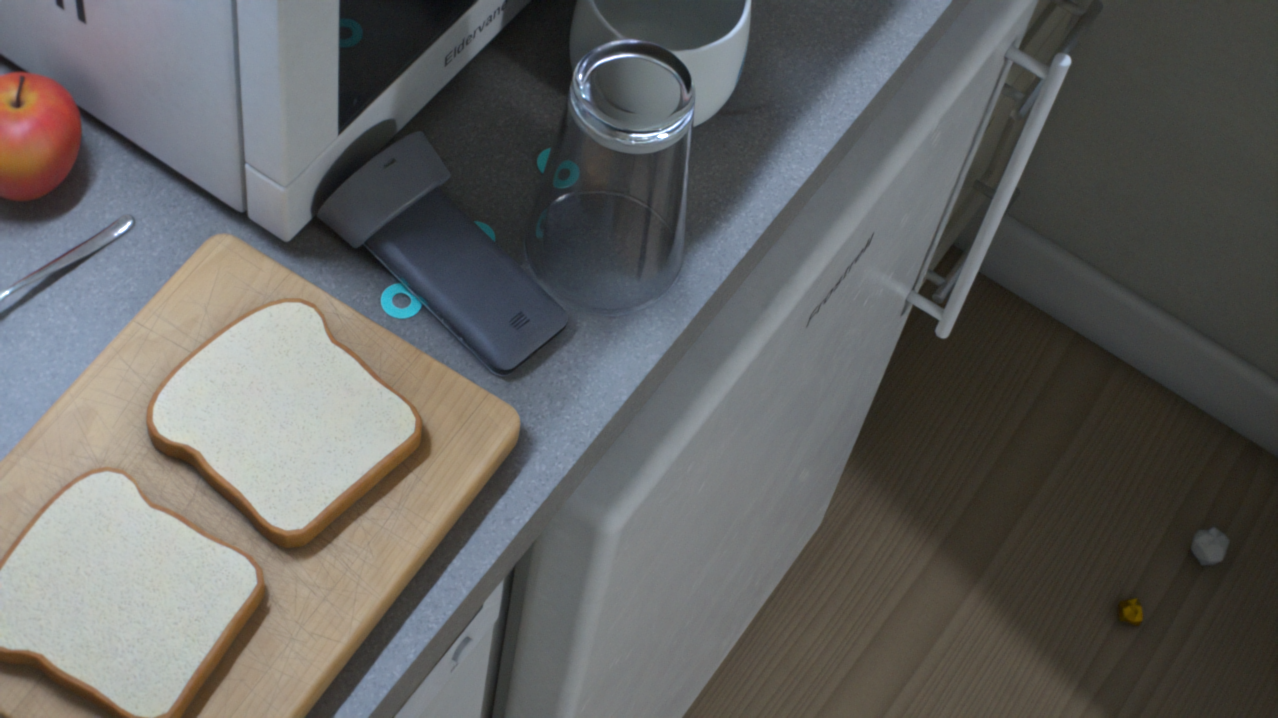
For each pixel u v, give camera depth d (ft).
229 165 3.386
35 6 3.399
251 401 3.227
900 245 4.705
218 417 3.202
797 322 4.024
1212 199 6.601
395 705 3.185
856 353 5.067
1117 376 7.311
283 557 3.133
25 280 3.364
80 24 3.349
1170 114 6.451
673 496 3.872
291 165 3.300
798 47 3.933
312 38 3.108
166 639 2.986
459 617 3.240
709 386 3.736
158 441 3.176
